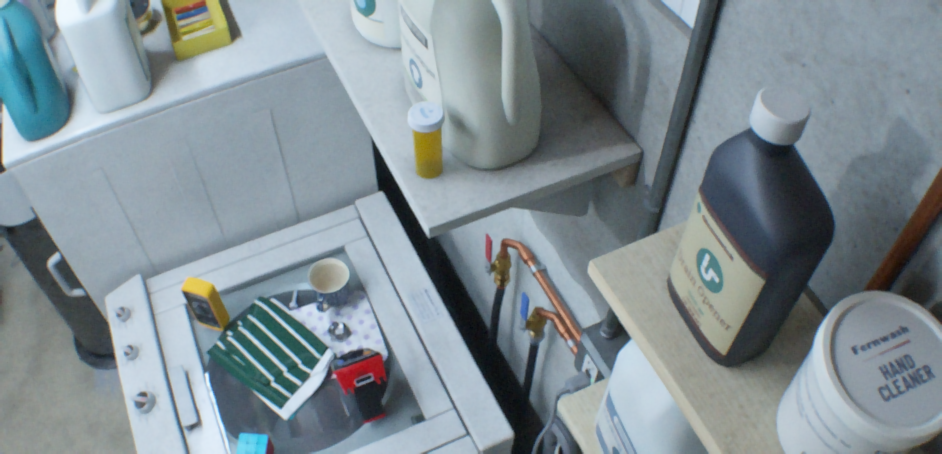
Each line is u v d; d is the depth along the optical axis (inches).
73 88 54.34
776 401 22.58
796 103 18.03
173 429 54.01
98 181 55.04
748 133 19.18
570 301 49.42
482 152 32.31
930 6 16.93
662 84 30.79
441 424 55.55
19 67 46.21
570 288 48.64
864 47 19.84
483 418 55.36
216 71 54.85
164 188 58.81
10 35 46.27
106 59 48.87
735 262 20.26
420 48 31.49
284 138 60.86
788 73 23.43
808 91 22.83
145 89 52.60
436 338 59.66
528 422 69.93
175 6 60.07
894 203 20.83
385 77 37.38
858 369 18.15
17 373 97.74
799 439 20.23
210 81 54.13
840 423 18.06
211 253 66.75
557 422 53.78
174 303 62.27
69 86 54.52
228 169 60.54
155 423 54.81
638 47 31.45
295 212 67.82
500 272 55.80
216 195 62.01
